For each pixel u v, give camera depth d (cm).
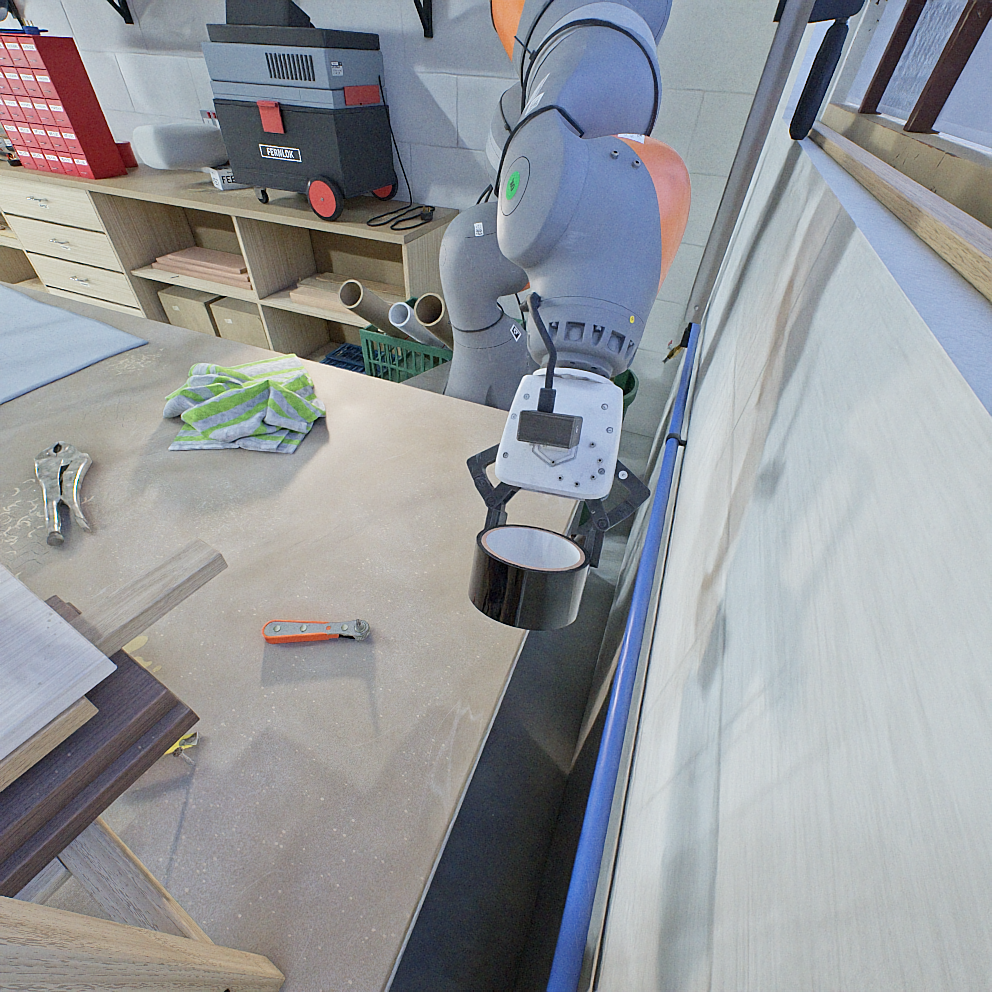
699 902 23.1
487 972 98.6
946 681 12.4
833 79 92.7
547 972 61.3
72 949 15.6
